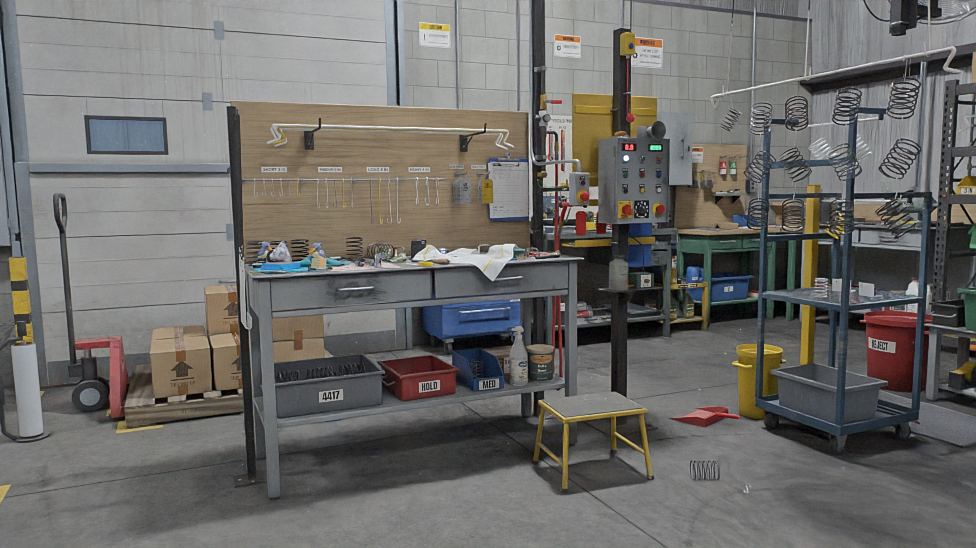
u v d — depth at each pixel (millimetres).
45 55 4385
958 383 3868
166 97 4682
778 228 6467
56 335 4522
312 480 3000
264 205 3179
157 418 3753
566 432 2854
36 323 4470
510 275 3142
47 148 4439
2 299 4485
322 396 2940
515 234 3706
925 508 2659
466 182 3442
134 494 2883
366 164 3348
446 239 3551
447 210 3538
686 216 6578
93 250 4559
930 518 2578
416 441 3457
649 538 2458
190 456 3298
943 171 5065
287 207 3220
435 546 2423
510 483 2941
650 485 2902
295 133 3202
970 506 2671
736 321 6505
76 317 4558
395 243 3445
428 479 2994
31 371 3518
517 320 5458
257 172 3152
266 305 2722
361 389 3006
